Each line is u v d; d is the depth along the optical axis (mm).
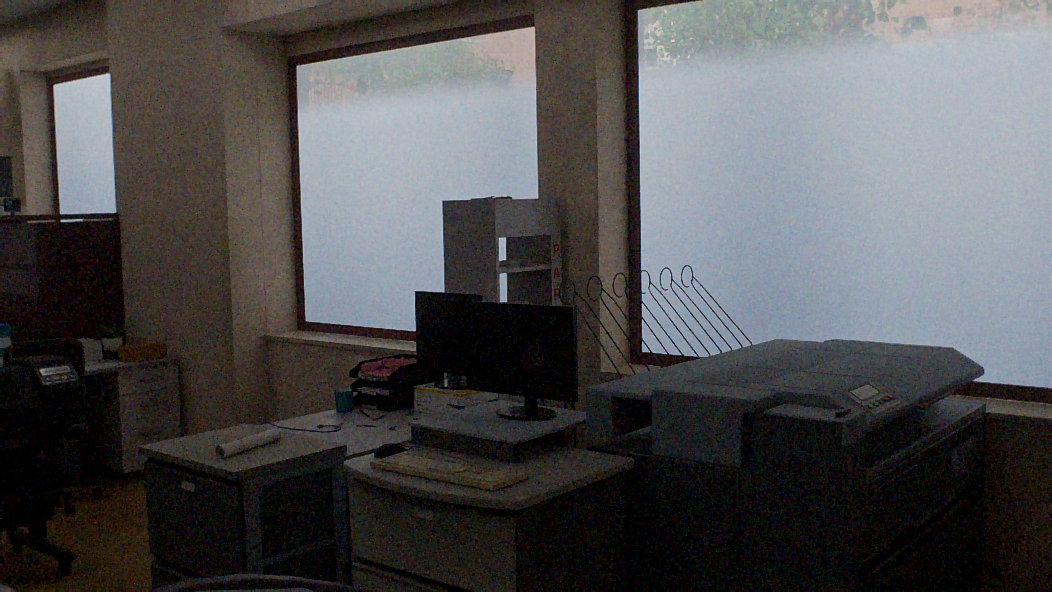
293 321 6632
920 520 3133
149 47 6644
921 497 3152
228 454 3469
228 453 3466
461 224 4614
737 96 4555
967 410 3546
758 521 2824
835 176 4295
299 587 2079
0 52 8619
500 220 4514
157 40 6577
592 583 2945
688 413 2942
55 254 6714
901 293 4154
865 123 4194
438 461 2961
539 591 2756
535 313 3254
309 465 3523
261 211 6410
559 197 4903
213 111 6233
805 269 4414
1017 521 3675
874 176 4188
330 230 6405
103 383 6437
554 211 4806
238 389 6326
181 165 6502
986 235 3922
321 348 6134
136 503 5919
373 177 6115
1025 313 3852
